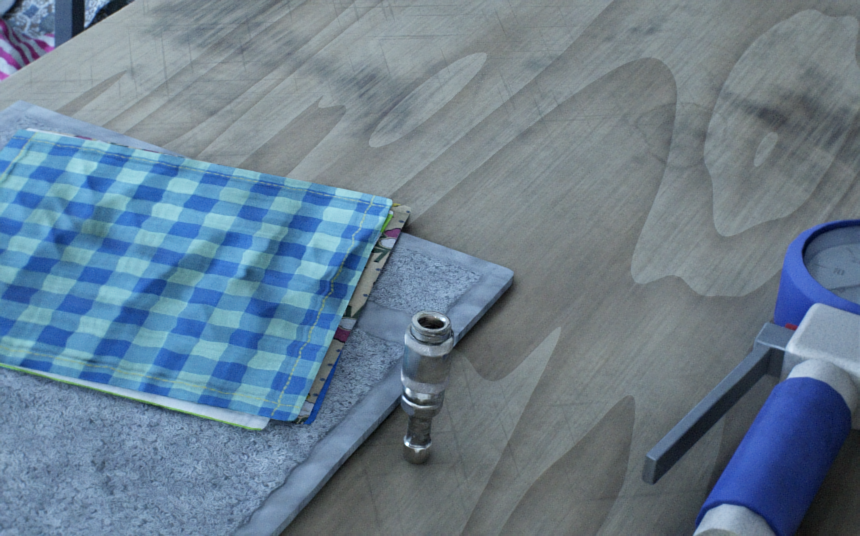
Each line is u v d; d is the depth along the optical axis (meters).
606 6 1.064
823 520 0.715
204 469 0.698
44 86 0.928
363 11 1.029
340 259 0.811
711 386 0.778
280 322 0.769
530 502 0.707
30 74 0.937
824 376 0.731
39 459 0.693
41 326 0.751
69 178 0.843
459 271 0.821
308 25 1.009
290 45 0.989
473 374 0.769
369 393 0.744
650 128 0.953
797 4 1.091
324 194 0.853
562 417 0.751
